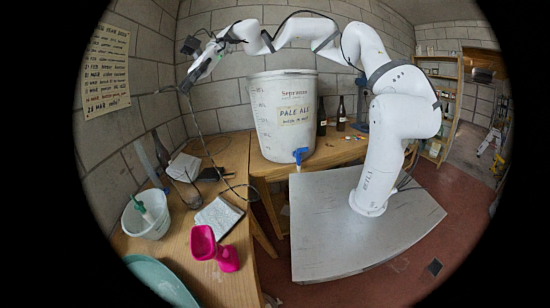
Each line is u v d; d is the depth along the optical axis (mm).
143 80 371
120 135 215
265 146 572
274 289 359
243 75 915
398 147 186
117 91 189
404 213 208
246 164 566
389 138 187
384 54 242
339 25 985
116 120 194
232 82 905
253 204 1224
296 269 141
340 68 1127
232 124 1000
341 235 210
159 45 450
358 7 962
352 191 333
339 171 450
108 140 139
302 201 333
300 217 278
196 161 517
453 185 712
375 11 1020
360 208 267
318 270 135
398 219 200
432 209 169
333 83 1152
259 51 392
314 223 256
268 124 511
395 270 300
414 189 269
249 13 755
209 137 911
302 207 311
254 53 389
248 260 166
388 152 196
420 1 583
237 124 1013
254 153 666
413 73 193
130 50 215
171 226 188
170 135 651
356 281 346
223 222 253
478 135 1267
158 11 302
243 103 983
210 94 876
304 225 253
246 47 363
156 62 463
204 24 671
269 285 390
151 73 434
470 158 863
